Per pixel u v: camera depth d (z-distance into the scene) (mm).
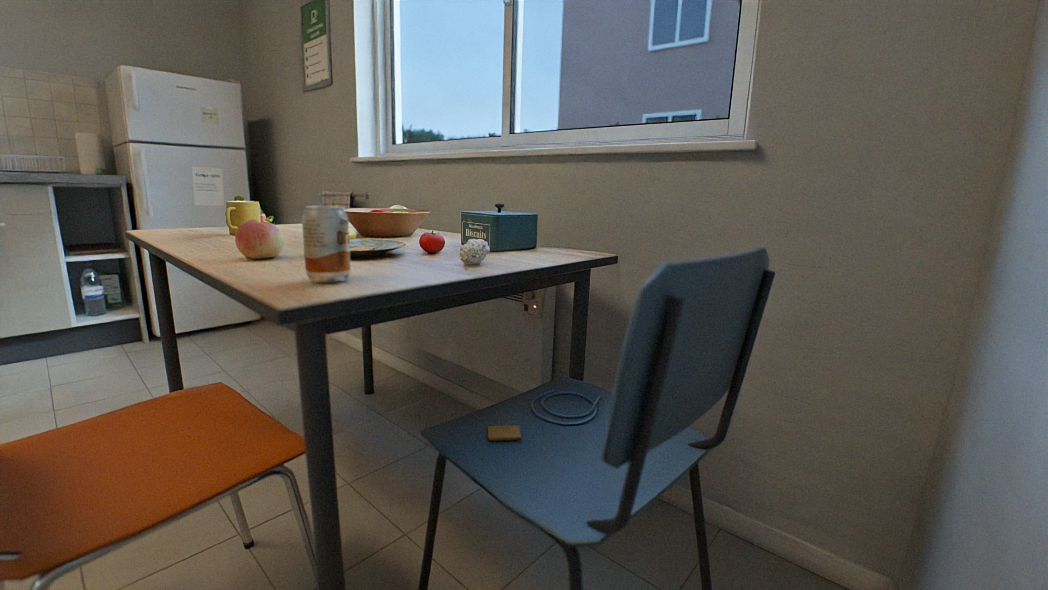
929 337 889
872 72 889
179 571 1023
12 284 2027
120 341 2421
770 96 1017
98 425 808
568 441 829
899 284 910
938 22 812
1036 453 343
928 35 824
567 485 705
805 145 986
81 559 544
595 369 1452
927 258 874
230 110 2533
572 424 881
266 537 1142
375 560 1088
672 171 1194
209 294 2612
